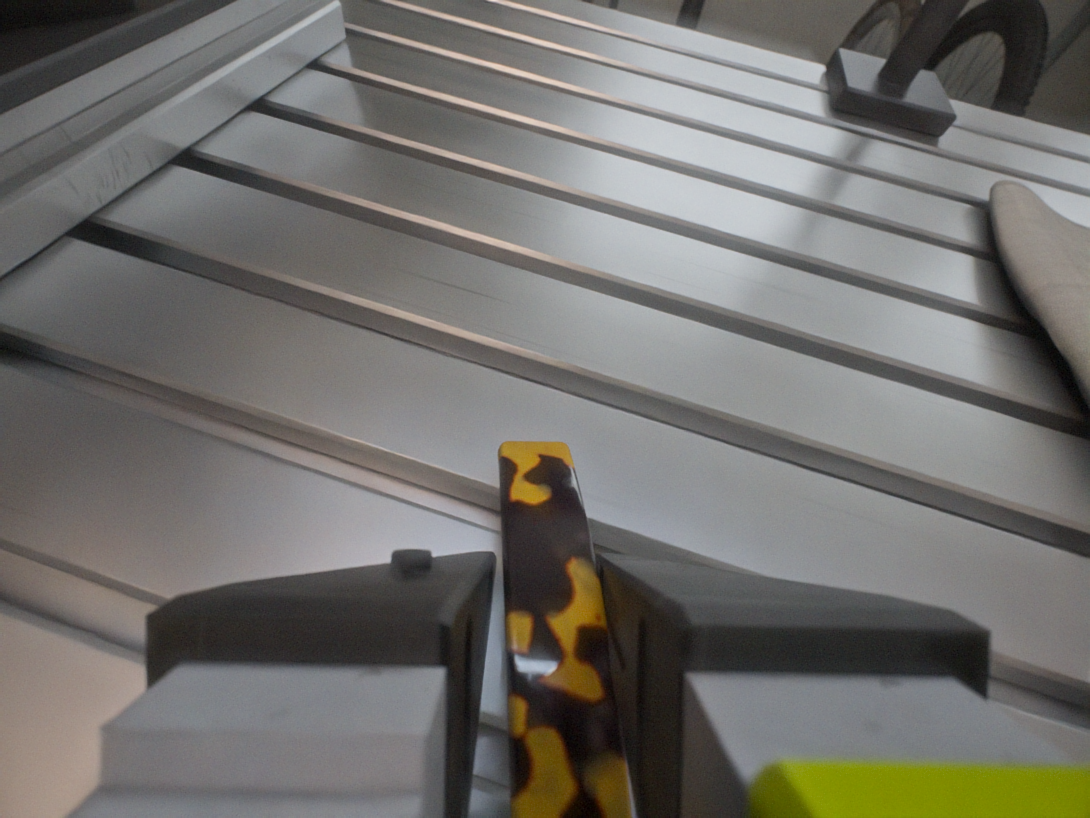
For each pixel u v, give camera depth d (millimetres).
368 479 126
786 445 140
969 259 200
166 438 113
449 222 170
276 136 186
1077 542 137
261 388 123
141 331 129
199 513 104
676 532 116
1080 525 133
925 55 256
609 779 69
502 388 133
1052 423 161
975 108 297
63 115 133
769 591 54
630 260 171
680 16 1161
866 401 148
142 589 95
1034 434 149
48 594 103
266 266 147
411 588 52
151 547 99
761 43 1613
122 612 103
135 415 115
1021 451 144
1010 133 281
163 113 160
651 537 114
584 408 133
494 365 150
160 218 153
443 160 198
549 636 79
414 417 124
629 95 246
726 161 220
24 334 124
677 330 155
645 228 183
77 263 139
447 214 173
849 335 164
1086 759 99
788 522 121
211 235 152
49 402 114
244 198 164
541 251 168
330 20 224
